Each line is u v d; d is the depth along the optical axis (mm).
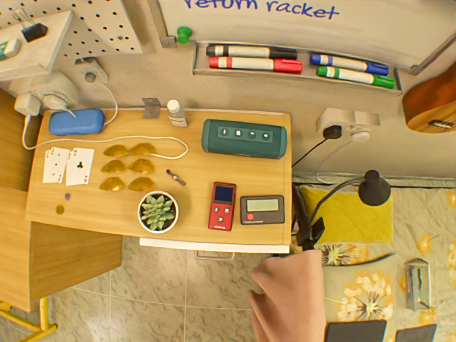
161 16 284
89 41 311
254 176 543
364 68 332
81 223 516
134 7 278
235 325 1181
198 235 515
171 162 548
